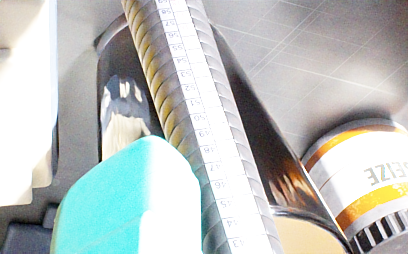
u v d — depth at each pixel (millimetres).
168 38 184
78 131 415
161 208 134
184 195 140
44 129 354
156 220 127
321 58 418
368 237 393
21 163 352
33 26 320
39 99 343
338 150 437
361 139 436
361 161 426
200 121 164
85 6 370
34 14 317
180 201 138
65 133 414
